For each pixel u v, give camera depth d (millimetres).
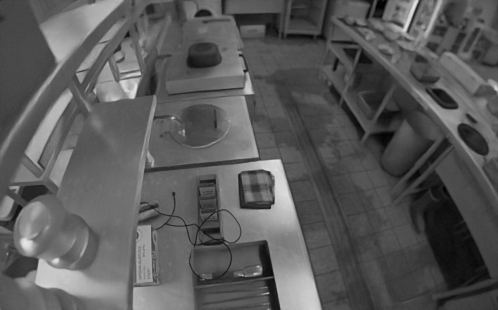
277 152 2169
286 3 3430
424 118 1724
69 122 608
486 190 877
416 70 1512
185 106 1287
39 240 241
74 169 488
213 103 1305
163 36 1918
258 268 680
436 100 1338
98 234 389
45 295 210
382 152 2187
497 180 893
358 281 1390
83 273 336
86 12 378
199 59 1363
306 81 2990
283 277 712
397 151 1805
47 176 485
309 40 3955
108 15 346
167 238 796
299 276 713
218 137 1106
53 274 325
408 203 1788
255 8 3377
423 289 1285
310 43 3861
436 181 1785
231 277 701
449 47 3865
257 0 3273
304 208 1789
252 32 3826
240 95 1384
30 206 268
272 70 3149
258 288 680
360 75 2442
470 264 1339
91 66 758
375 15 3335
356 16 3406
